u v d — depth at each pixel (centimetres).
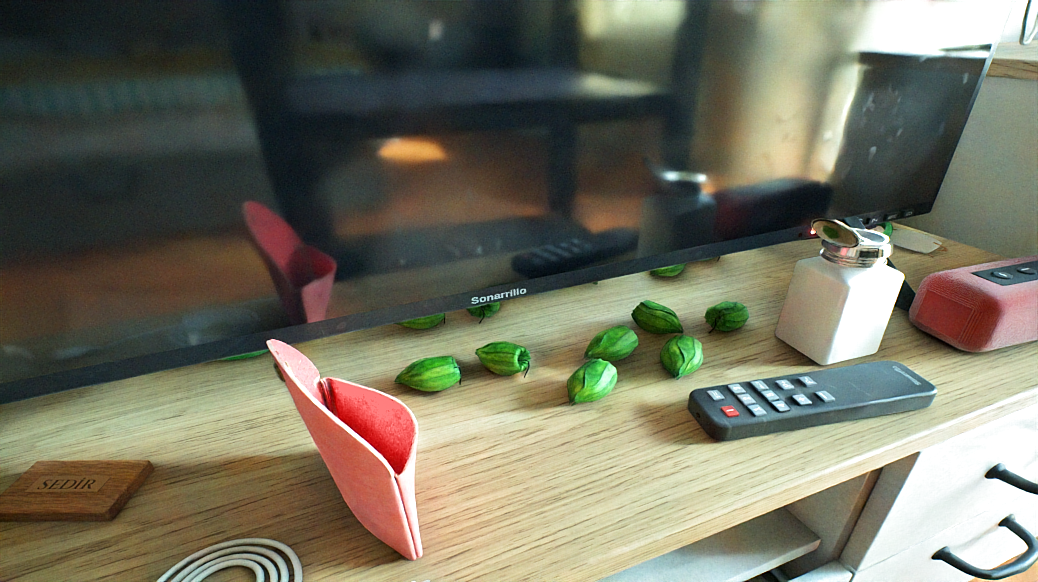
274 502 35.1
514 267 45.1
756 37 42.6
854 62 47.6
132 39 28.7
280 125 33.3
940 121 55.6
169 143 31.7
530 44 36.5
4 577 30.9
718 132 45.9
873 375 42.5
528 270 45.8
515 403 43.3
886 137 53.9
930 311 48.6
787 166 50.8
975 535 58.8
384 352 50.1
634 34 38.8
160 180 32.4
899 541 49.9
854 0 44.3
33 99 28.4
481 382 45.8
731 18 41.0
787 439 39.1
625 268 49.7
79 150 30.2
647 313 50.7
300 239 37.3
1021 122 64.1
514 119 38.7
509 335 52.2
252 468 37.8
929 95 53.1
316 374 34.6
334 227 37.8
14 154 29.3
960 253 66.6
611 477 36.3
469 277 43.9
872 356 47.9
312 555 31.6
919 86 52.0
